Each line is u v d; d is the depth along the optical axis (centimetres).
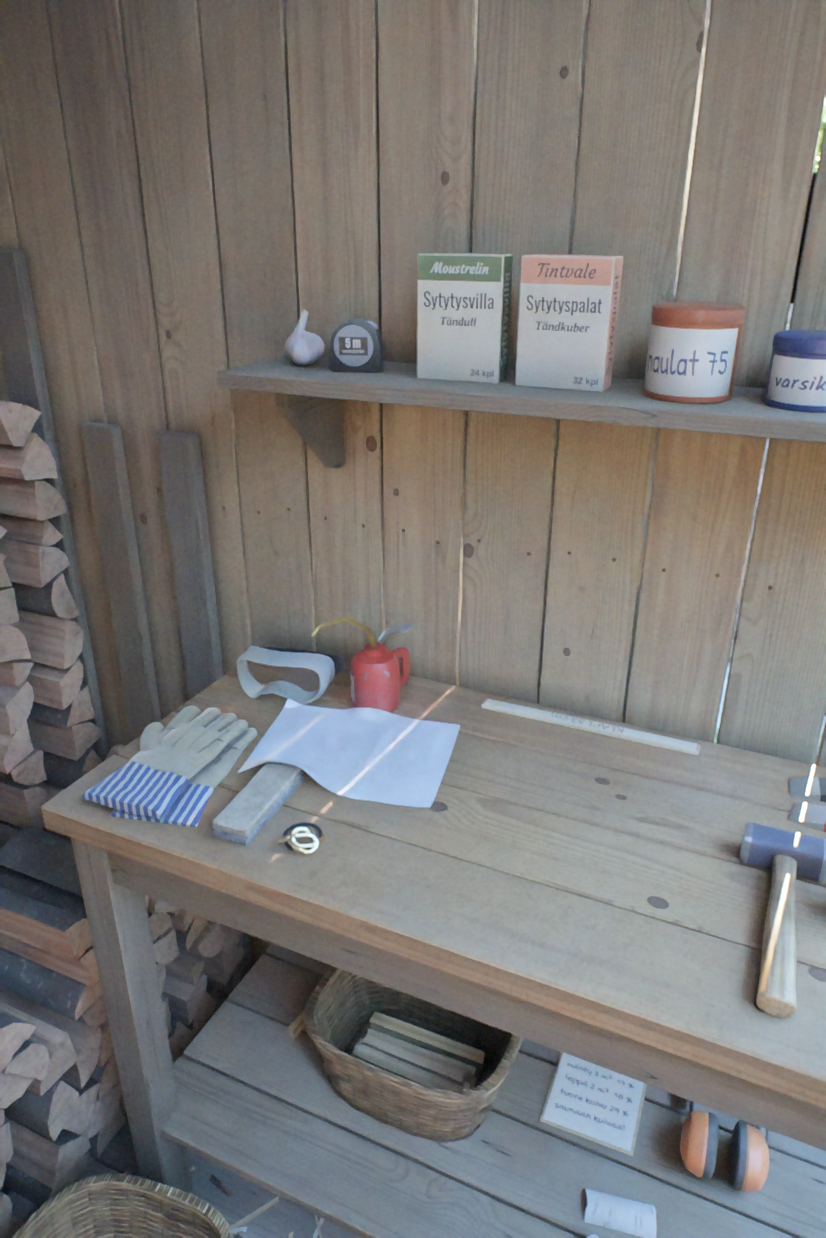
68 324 149.9
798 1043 81.2
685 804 114.5
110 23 125.7
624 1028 85.6
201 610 158.5
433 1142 137.7
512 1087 146.5
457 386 108.0
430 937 93.1
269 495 145.8
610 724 132.7
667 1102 144.0
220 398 142.5
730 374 97.8
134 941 124.6
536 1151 136.4
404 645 145.8
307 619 152.5
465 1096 128.5
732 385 99.4
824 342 90.4
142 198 135.2
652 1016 83.9
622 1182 132.0
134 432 152.9
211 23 119.5
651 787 117.9
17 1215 143.0
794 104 95.6
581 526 124.6
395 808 113.6
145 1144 141.8
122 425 153.4
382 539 140.4
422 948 93.4
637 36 99.3
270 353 135.3
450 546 134.9
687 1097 88.8
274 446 141.6
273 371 118.5
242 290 133.2
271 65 118.2
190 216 132.1
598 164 106.0
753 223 101.5
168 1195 130.3
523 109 107.2
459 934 93.5
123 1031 130.9
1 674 159.4
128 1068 134.6
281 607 154.0
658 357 98.4
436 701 138.9
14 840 159.5
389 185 117.6
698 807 113.9
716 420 93.6
